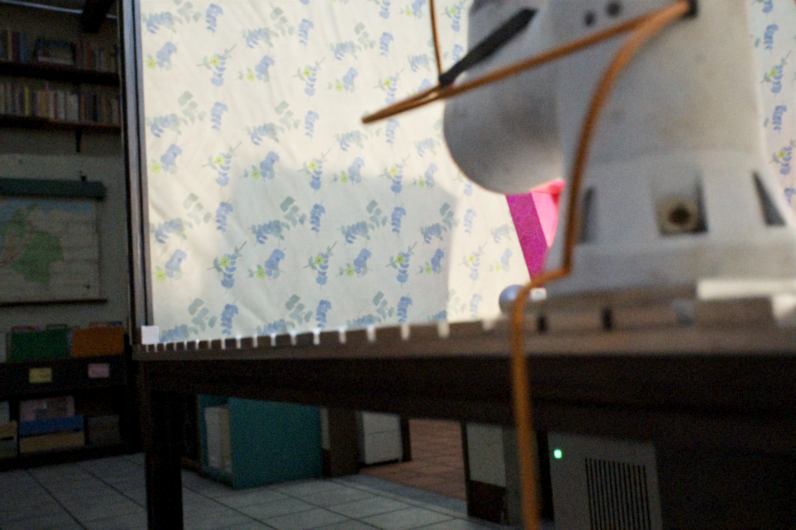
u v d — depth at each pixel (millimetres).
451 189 1637
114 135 5768
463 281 1628
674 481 1180
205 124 1361
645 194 413
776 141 1687
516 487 2730
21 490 4075
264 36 1437
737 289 379
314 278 1436
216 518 3119
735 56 426
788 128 1666
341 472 3834
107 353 5146
